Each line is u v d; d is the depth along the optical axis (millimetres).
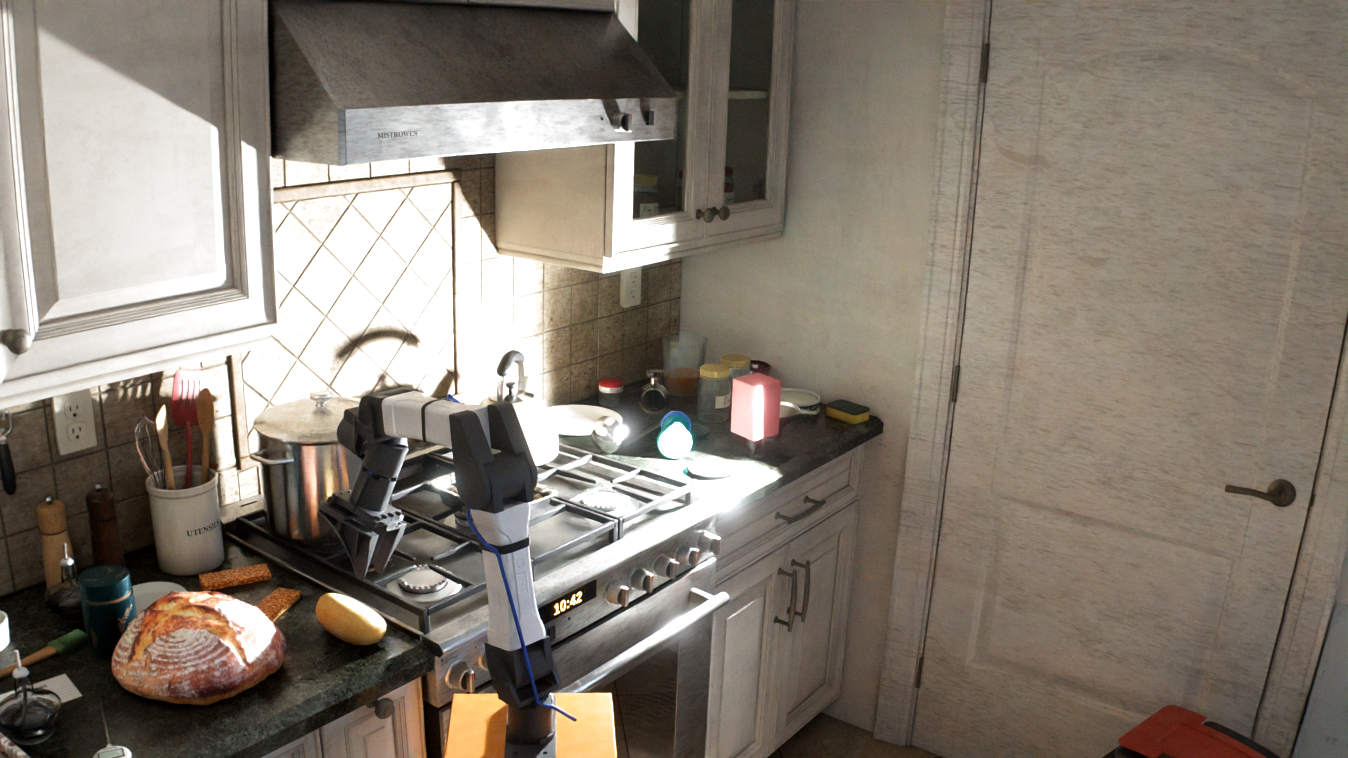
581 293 2788
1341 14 1981
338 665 1612
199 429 1990
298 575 1879
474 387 2555
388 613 1788
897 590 2893
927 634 2891
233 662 1494
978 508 2723
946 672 2880
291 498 1888
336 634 1644
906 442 2808
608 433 2466
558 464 2463
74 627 1659
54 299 1394
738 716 2602
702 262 3063
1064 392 2526
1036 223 2483
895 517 2875
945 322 2650
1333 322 2126
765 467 2468
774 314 2961
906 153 2630
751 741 2709
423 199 2312
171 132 1476
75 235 1395
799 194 2833
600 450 2504
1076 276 2447
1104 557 2550
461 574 1935
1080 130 2364
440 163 2328
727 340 3072
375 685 1594
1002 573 2723
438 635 1698
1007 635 2750
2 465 1655
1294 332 2180
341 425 1674
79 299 1423
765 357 3009
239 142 1567
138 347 1509
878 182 2692
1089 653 2623
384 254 2261
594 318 2850
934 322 2666
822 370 2911
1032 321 2537
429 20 1765
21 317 1357
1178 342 2339
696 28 2384
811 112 2757
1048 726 2730
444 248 2390
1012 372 2598
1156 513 2449
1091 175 2373
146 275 1494
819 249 2835
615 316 2916
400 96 1607
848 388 2875
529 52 1890
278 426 1882
